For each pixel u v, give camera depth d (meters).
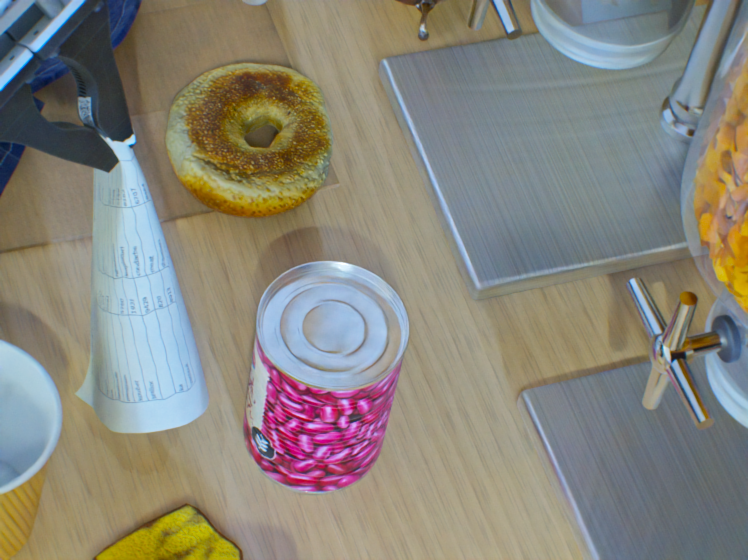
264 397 1.055
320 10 1.297
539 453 1.124
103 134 0.985
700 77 1.211
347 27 1.292
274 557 1.080
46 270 1.164
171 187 1.201
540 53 1.274
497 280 1.174
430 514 1.105
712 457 1.124
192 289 1.168
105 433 1.110
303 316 1.045
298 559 1.081
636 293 0.982
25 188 1.188
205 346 1.148
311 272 1.062
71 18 0.949
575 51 1.123
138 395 1.034
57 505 1.082
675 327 0.947
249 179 1.172
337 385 1.025
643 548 1.087
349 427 1.052
